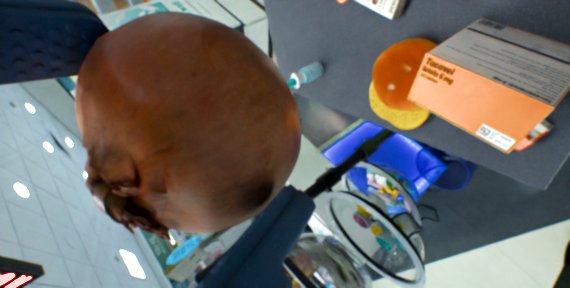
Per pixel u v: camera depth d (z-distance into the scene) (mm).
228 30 74
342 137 1418
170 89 59
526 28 273
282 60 656
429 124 425
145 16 70
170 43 62
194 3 2108
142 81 59
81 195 4925
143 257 6053
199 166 63
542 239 1407
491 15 290
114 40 64
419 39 347
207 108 61
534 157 332
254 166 69
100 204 65
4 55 65
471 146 390
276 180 78
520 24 275
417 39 348
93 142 64
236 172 67
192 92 60
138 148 60
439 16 330
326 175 757
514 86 217
